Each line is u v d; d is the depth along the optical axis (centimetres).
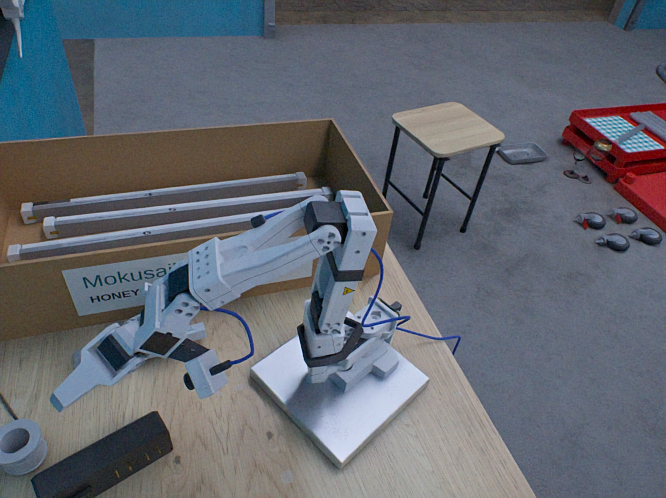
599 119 274.1
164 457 52.5
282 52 331.6
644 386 164.4
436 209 223.1
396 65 336.0
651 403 159.9
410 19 407.8
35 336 61.5
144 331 43.5
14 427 49.4
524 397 156.4
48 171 74.6
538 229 220.4
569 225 225.0
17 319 59.0
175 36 331.0
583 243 216.5
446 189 235.4
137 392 57.5
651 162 265.3
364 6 420.4
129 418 55.2
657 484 140.3
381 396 58.5
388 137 265.0
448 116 190.0
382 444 56.1
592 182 253.8
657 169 258.3
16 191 75.0
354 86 305.6
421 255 199.7
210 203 79.3
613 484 138.9
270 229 43.6
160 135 76.5
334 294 45.7
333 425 55.3
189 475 51.5
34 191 76.0
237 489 51.0
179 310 43.0
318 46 345.6
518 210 229.2
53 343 61.1
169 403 57.0
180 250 60.0
